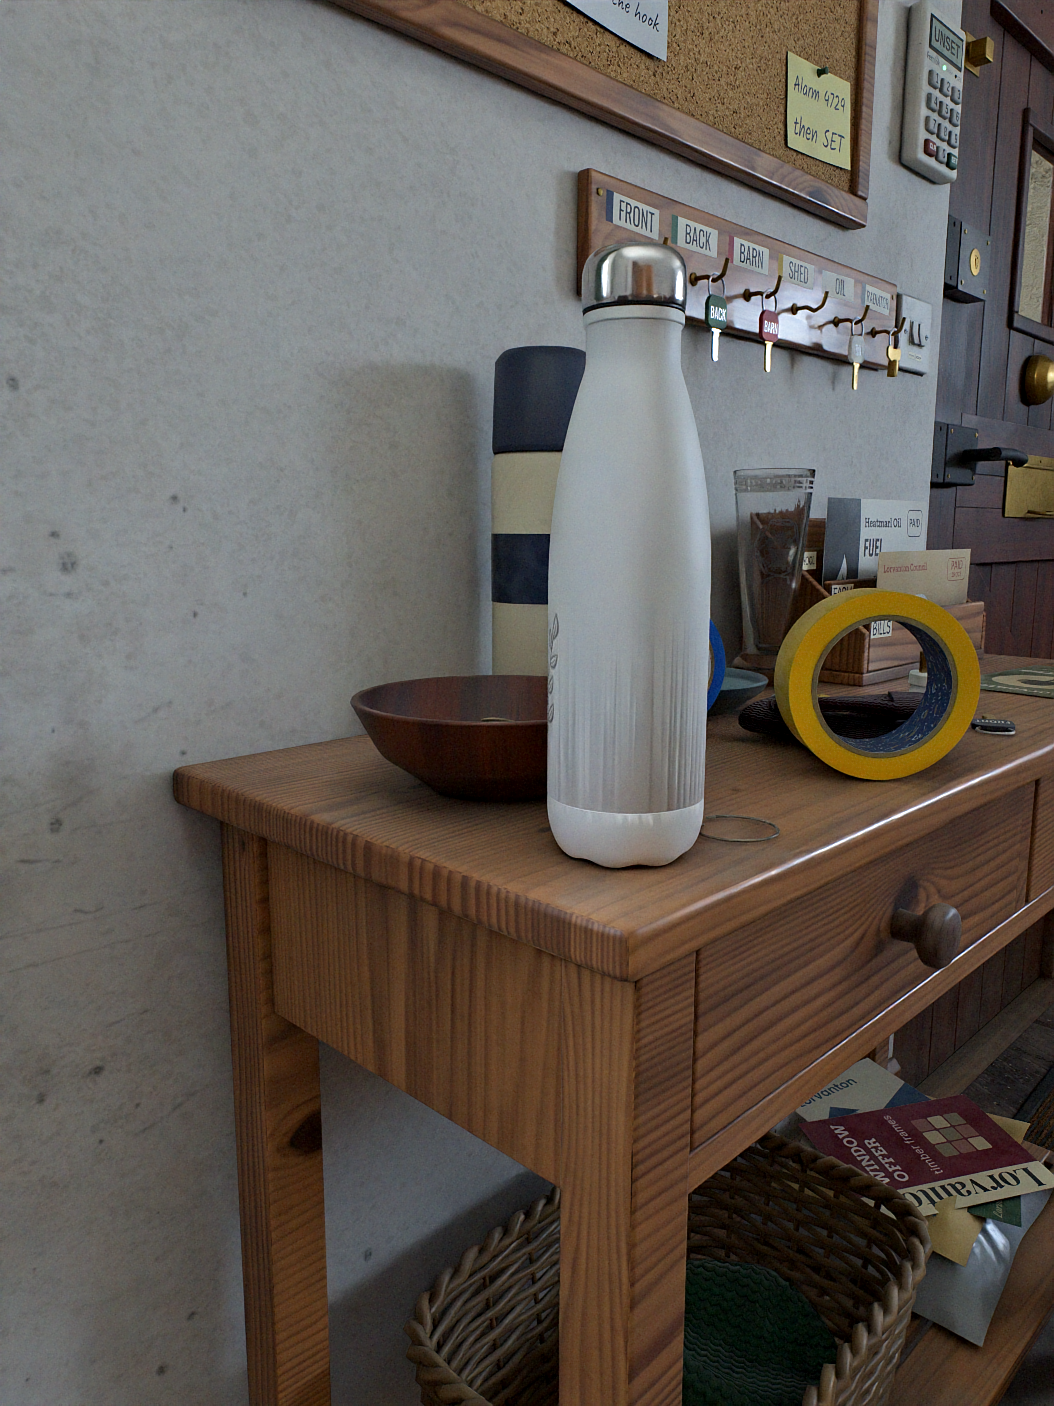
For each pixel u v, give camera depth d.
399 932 0.516
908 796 0.551
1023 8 1.452
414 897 0.459
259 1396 0.677
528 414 0.706
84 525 0.569
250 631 0.651
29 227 0.531
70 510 0.563
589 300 0.410
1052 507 1.769
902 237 1.212
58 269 0.544
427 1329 0.700
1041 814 0.734
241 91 0.605
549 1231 0.831
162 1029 0.640
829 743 0.580
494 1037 0.473
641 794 0.418
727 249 0.940
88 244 0.553
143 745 0.609
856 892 0.530
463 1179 0.856
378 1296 0.801
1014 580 1.760
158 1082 0.642
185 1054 0.654
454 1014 0.492
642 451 0.401
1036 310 2.134
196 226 0.595
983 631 1.122
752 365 1.019
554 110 0.787
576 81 0.772
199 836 0.643
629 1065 0.404
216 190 0.601
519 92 0.759
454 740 0.493
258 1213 0.646
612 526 0.403
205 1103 0.669
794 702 0.577
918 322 1.246
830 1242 0.872
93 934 0.601
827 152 1.047
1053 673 1.013
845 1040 0.548
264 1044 0.618
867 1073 1.175
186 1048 0.654
